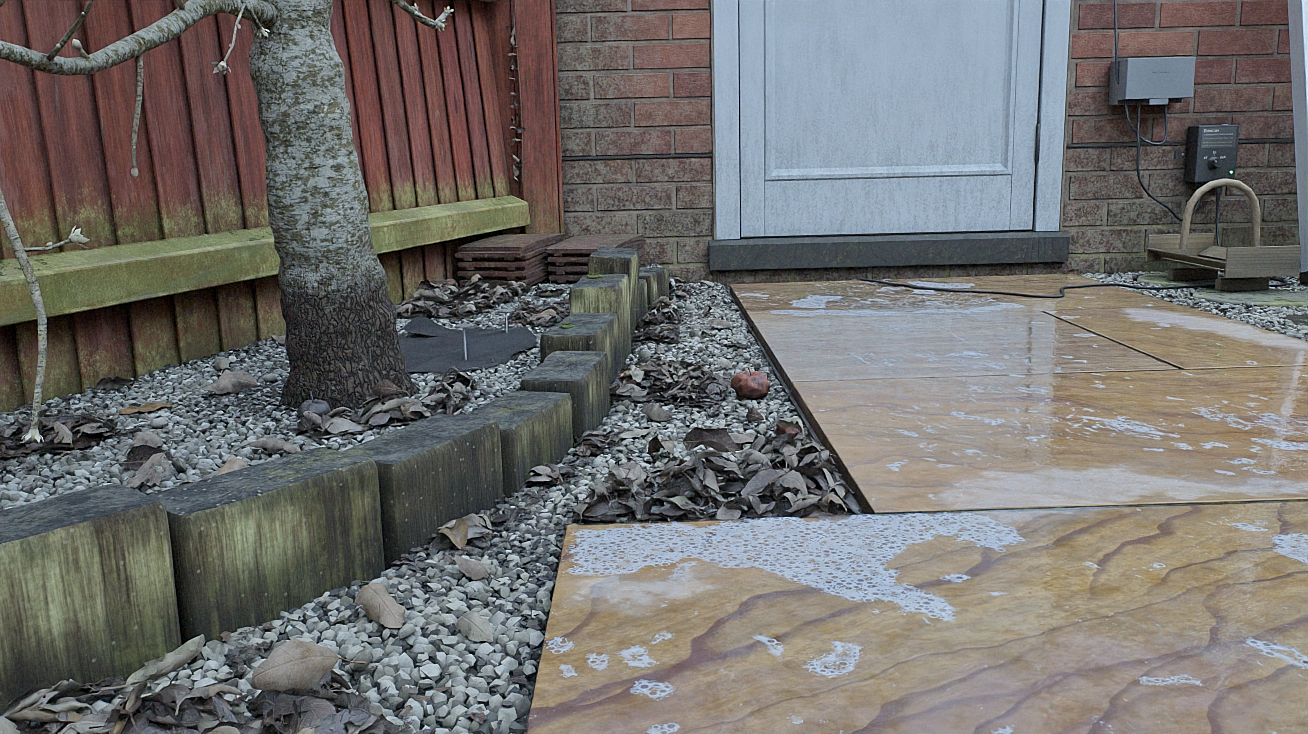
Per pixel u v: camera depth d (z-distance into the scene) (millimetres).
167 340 1701
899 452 1245
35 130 1467
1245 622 791
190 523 842
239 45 1856
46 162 1486
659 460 1316
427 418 1186
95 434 1265
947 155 2916
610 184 2909
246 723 724
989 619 809
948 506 1057
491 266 2488
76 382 1539
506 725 723
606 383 1577
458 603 920
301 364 1380
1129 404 1433
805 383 1618
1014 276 2787
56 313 1434
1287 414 1359
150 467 1081
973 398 1492
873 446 1273
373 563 994
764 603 850
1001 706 685
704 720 680
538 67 2796
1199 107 2880
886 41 2855
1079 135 2892
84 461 1171
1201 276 2758
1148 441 1259
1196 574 879
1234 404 1416
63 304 1443
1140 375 1602
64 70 999
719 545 976
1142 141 2898
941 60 2866
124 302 1544
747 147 2898
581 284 1890
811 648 772
